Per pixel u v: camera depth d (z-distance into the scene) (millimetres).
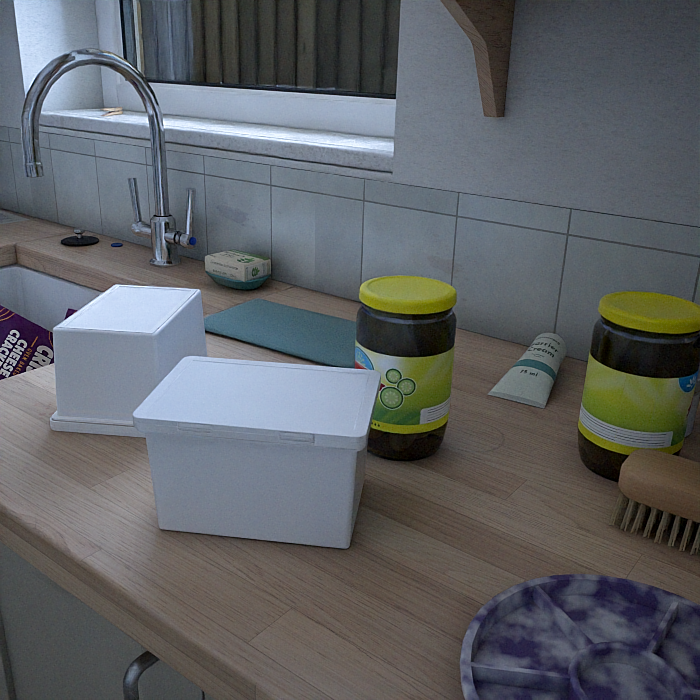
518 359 918
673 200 811
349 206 1075
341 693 431
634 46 793
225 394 566
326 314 1057
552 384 822
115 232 1438
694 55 761
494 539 573
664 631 467
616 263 861
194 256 1314
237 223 1225
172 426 525
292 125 1339
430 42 936
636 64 797
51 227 1517
